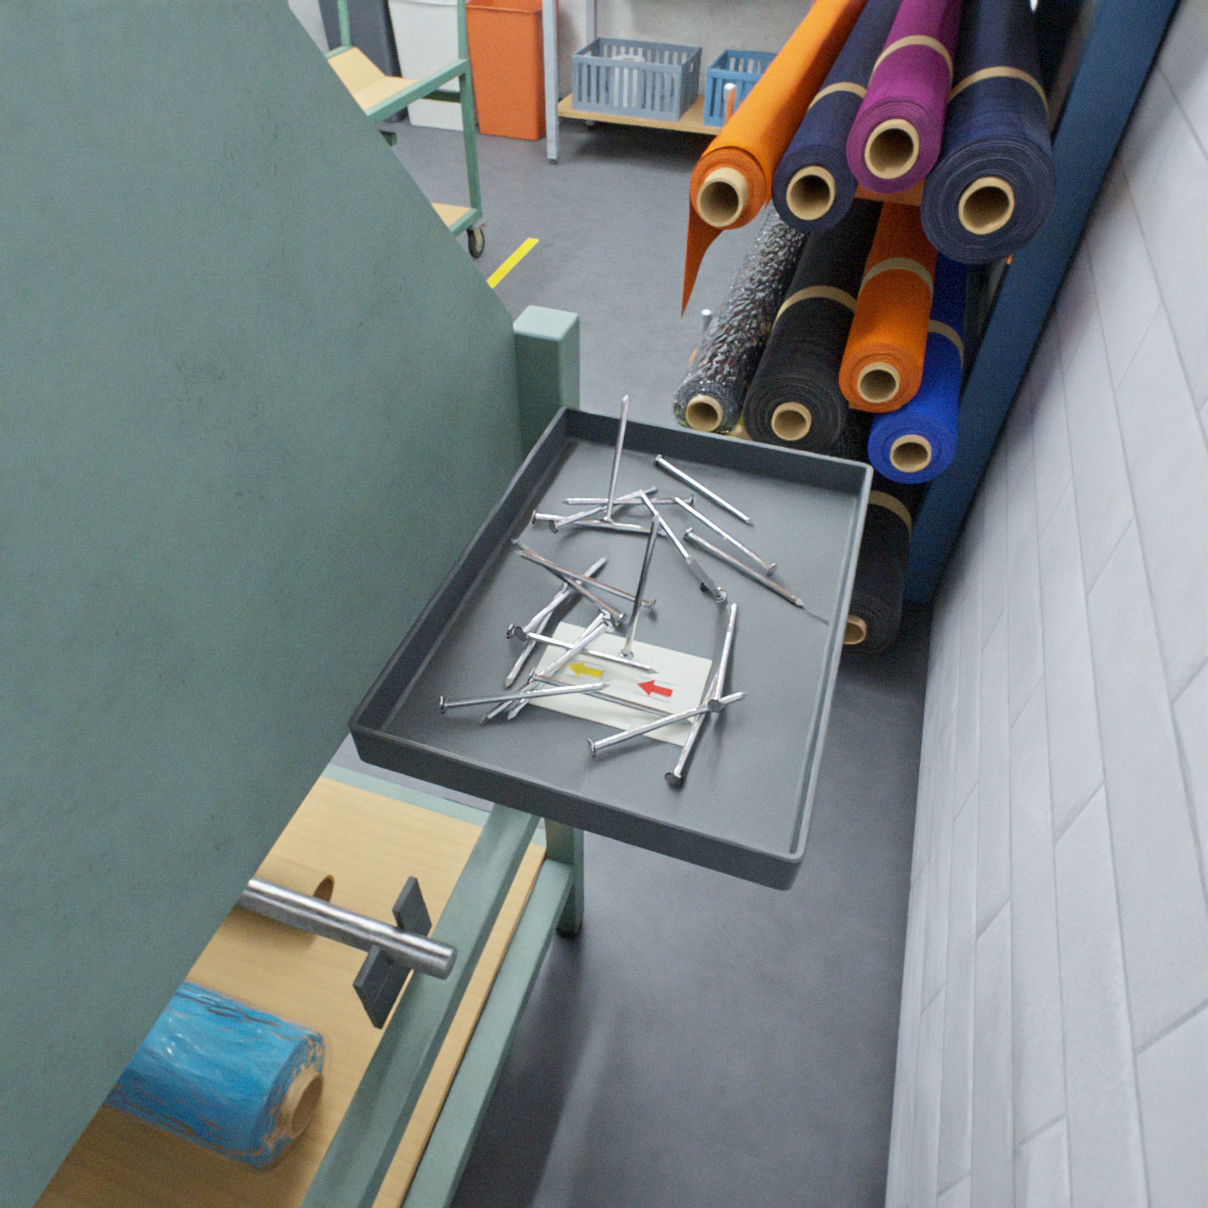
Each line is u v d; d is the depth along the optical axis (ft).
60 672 0.907
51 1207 2.675
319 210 1.139
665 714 1.420
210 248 0.970
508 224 10.392
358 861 3.523
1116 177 3.716
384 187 1.272
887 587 4.877
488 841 2.576
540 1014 3.897
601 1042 3.817
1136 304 3.017
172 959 1.218
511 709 1.429
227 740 1.221
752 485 1.902
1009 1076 2.455
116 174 0.830
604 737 1.409
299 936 3.297
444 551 1.799
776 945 4.141
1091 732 2.459
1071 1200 1.929
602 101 11.373
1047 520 3.489
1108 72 3.585
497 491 2.013
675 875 4.392
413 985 2.272
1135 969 1.878
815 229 3.578
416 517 1.634
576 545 1.749
